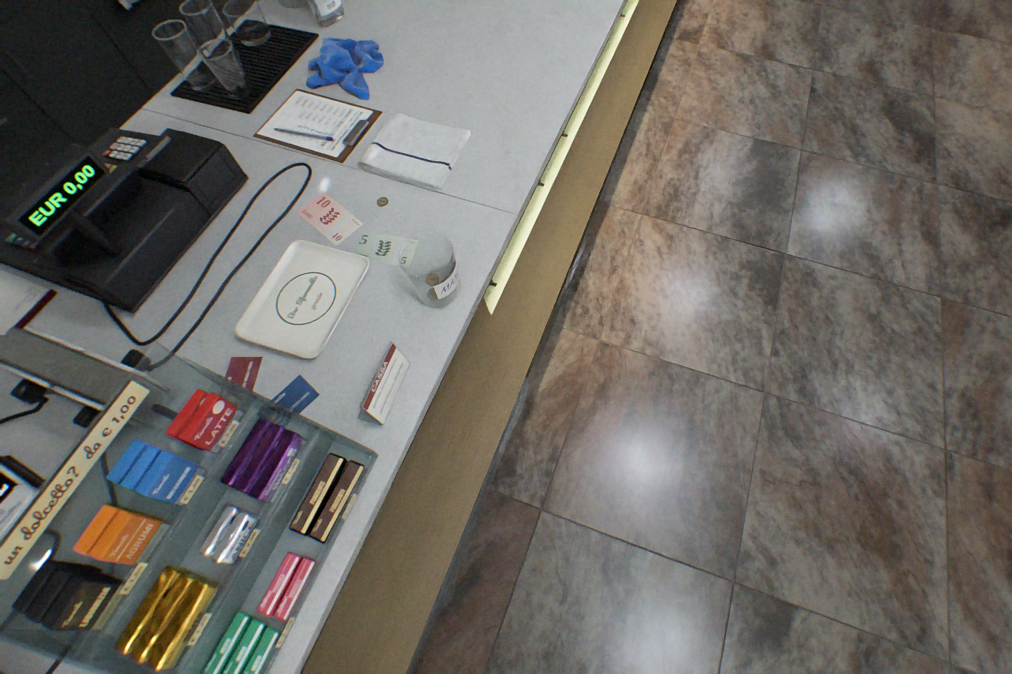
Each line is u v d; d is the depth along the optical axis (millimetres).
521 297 1860
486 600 1604
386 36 1438
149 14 2227
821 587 1619
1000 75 2876
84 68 2053
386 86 1331
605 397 1936
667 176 2487
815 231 2323
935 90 2809
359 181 1168
